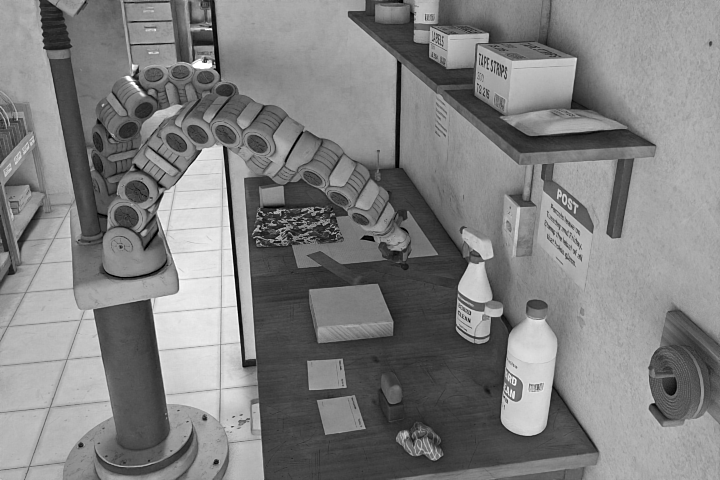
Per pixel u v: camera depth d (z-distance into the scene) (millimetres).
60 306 3362
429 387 1391
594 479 1257
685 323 932
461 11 1793
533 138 1019
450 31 1475
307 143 1520
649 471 1073
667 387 895
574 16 1200
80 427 2573
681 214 945
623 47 1056
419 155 2336
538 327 1188
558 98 1128
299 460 1207
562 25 1247
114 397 2191
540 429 1260
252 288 1758
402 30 1939
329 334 1527
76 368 2905
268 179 2471
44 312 3312
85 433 2543
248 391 2763
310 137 1531
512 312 1597
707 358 880
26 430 2559
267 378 1419
